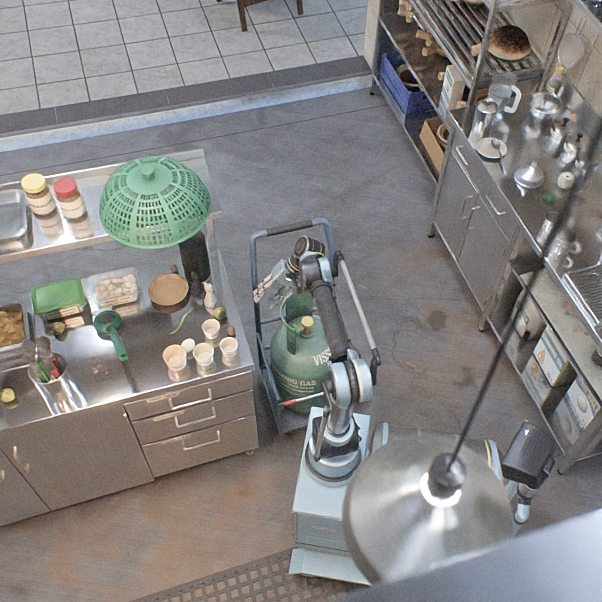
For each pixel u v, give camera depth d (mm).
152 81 4676
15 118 4412
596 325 2524
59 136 4324
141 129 4390
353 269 3767
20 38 4902
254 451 3130
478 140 3115
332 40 5004
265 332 3510
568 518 2990
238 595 2773
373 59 4449
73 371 2380
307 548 2721
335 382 1796
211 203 2195
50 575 2806
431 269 3780
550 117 3160
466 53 3376
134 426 2516
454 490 800
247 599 2765
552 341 3092
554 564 482
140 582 2795
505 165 3005
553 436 3068
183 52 4872
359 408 3270
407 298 3659
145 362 2407
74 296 2475
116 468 2726
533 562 482
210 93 4618
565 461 3012
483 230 3244
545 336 3144
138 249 3812
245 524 2937
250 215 3983
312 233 3914
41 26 4995
